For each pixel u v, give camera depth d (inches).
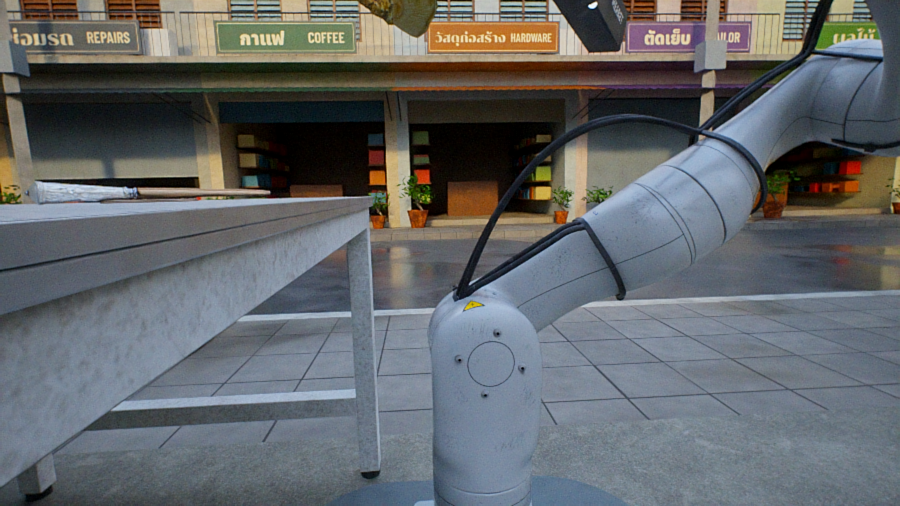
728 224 14.46
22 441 5.00
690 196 14.28
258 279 12.56
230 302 10.64
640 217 14.51
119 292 6.70
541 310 16.62
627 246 14.73
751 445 49.09
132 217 6.39
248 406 42.80
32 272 4.75
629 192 15.25
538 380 14.27
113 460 49.02
